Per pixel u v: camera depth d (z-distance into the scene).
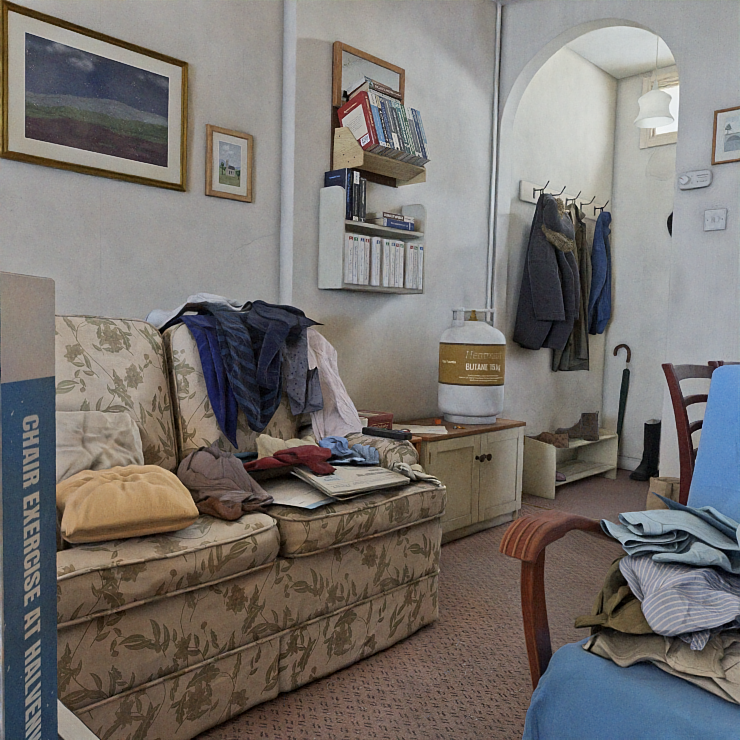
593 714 1.145
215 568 1.506
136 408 1.886
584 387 4.573
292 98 2.692
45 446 0.181
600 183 4.554
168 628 1.463
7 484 0.164
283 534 1.686
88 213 2.211
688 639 1.106
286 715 1.640
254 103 2.642
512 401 3.948
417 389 3.329
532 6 3.499
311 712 1.656
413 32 3.148
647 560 1.248
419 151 2.883
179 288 2.462
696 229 2.960
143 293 2.364
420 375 3.339
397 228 2.947
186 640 1.493
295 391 2.240
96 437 1.706
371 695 1.738
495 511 3.177
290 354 2.289
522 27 3.545
